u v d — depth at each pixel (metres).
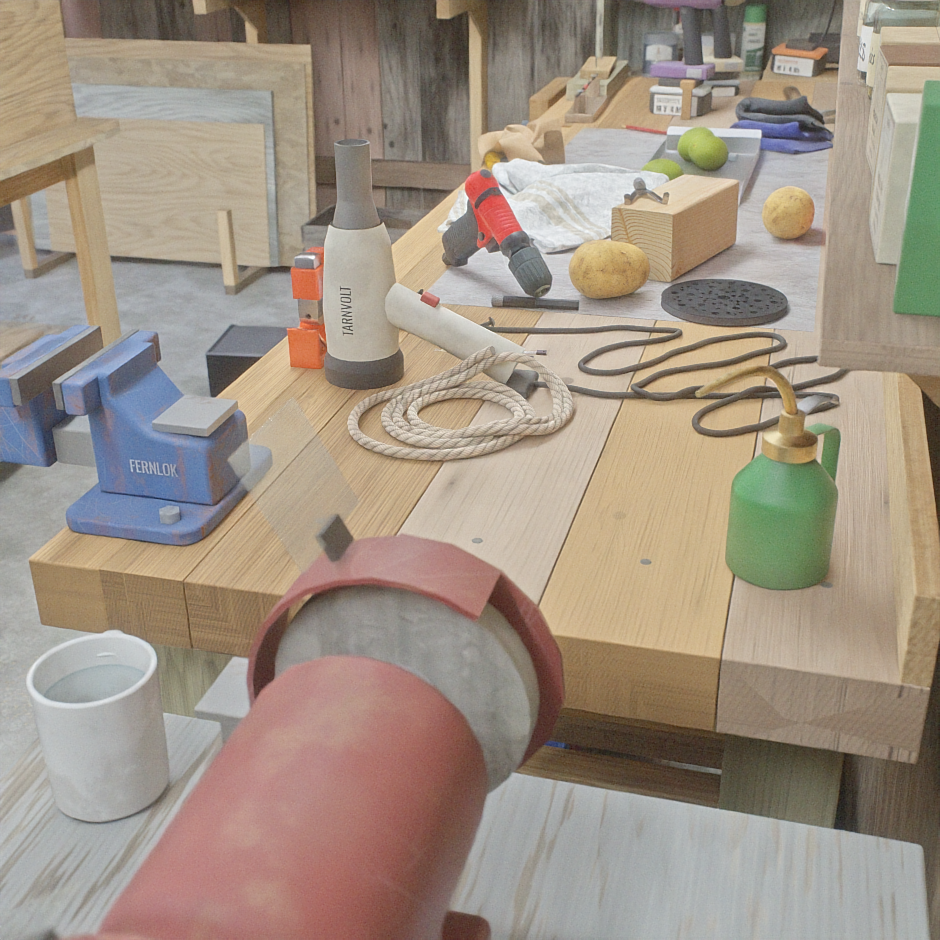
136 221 4.596
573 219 1.777
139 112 4.457
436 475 1.106
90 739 0.766
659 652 0.861
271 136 4.351
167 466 1.021
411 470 1.115
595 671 0.883
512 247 1.502
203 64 4.351
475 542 0.996
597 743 1.113
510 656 0.656
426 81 4.324
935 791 1.028
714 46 2.744
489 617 0.661
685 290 1.524
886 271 0.871
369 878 0.508
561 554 0.978
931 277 0.776
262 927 0.468
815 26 3.872
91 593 0.982
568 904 0.732
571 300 1.493
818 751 0.945
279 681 0.618
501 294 1.554
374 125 4.444
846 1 2.364
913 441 0.991
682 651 0.857
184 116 4.415
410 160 4.459
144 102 4.439
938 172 0.749
